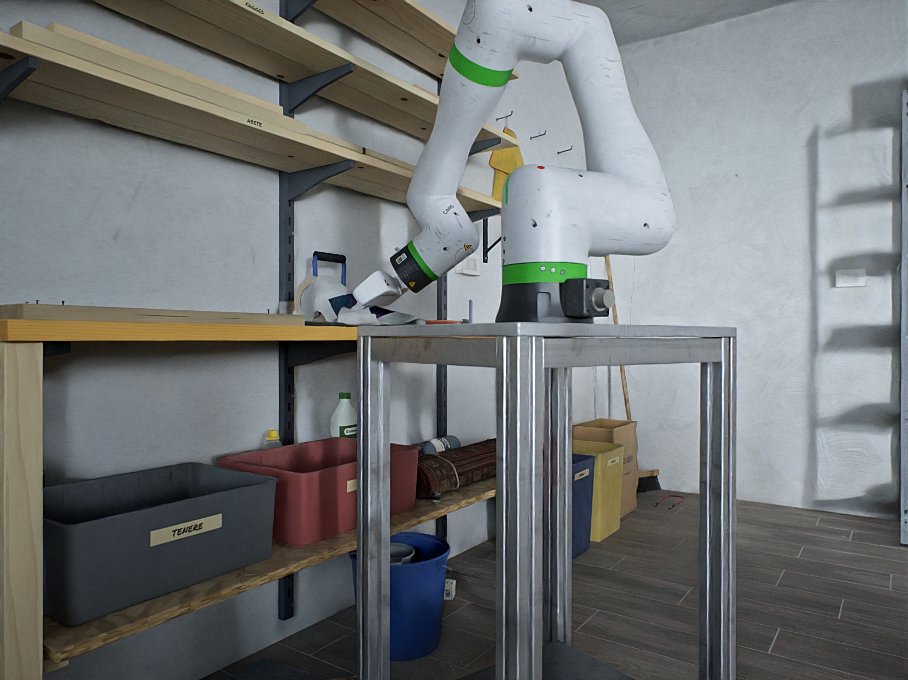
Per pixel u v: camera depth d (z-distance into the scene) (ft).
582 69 3.840
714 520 3.286
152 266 4.766
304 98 5.583
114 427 4.541
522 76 9.375
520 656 2.433
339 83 5.703
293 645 5.653
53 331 2.748
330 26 6.236
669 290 11.483
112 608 3.205
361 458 3.396
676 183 11.402
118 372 4.563
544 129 9.941
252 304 5.500
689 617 6.239
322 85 5.460
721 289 10.988
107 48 3.896
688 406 11.295
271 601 5.676
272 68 5.388
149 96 3.902
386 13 6.044
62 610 3.072
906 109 8.356
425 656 5.463
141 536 3.312
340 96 6.010
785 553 8.105
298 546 4.258
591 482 8.201
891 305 9.623
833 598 6.703
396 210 7.057
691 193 11.257
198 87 4.379
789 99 10.390
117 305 4.555
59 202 4.240
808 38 10.237
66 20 4.272
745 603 6.572
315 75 5.505
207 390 5.147
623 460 9.699
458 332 2.719
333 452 5.671
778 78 10.479
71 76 3.605
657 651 5.560
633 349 2.836
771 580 7.197
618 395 12.018
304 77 5.573
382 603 3.382
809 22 10.232
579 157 11.007
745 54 10.756
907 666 5.315
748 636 5.844
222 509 3.705
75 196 4.322
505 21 3.685
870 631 5.949
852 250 9.908
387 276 4.656
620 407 11.996
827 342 10.086
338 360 6.340
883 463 9.684
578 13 3.873
